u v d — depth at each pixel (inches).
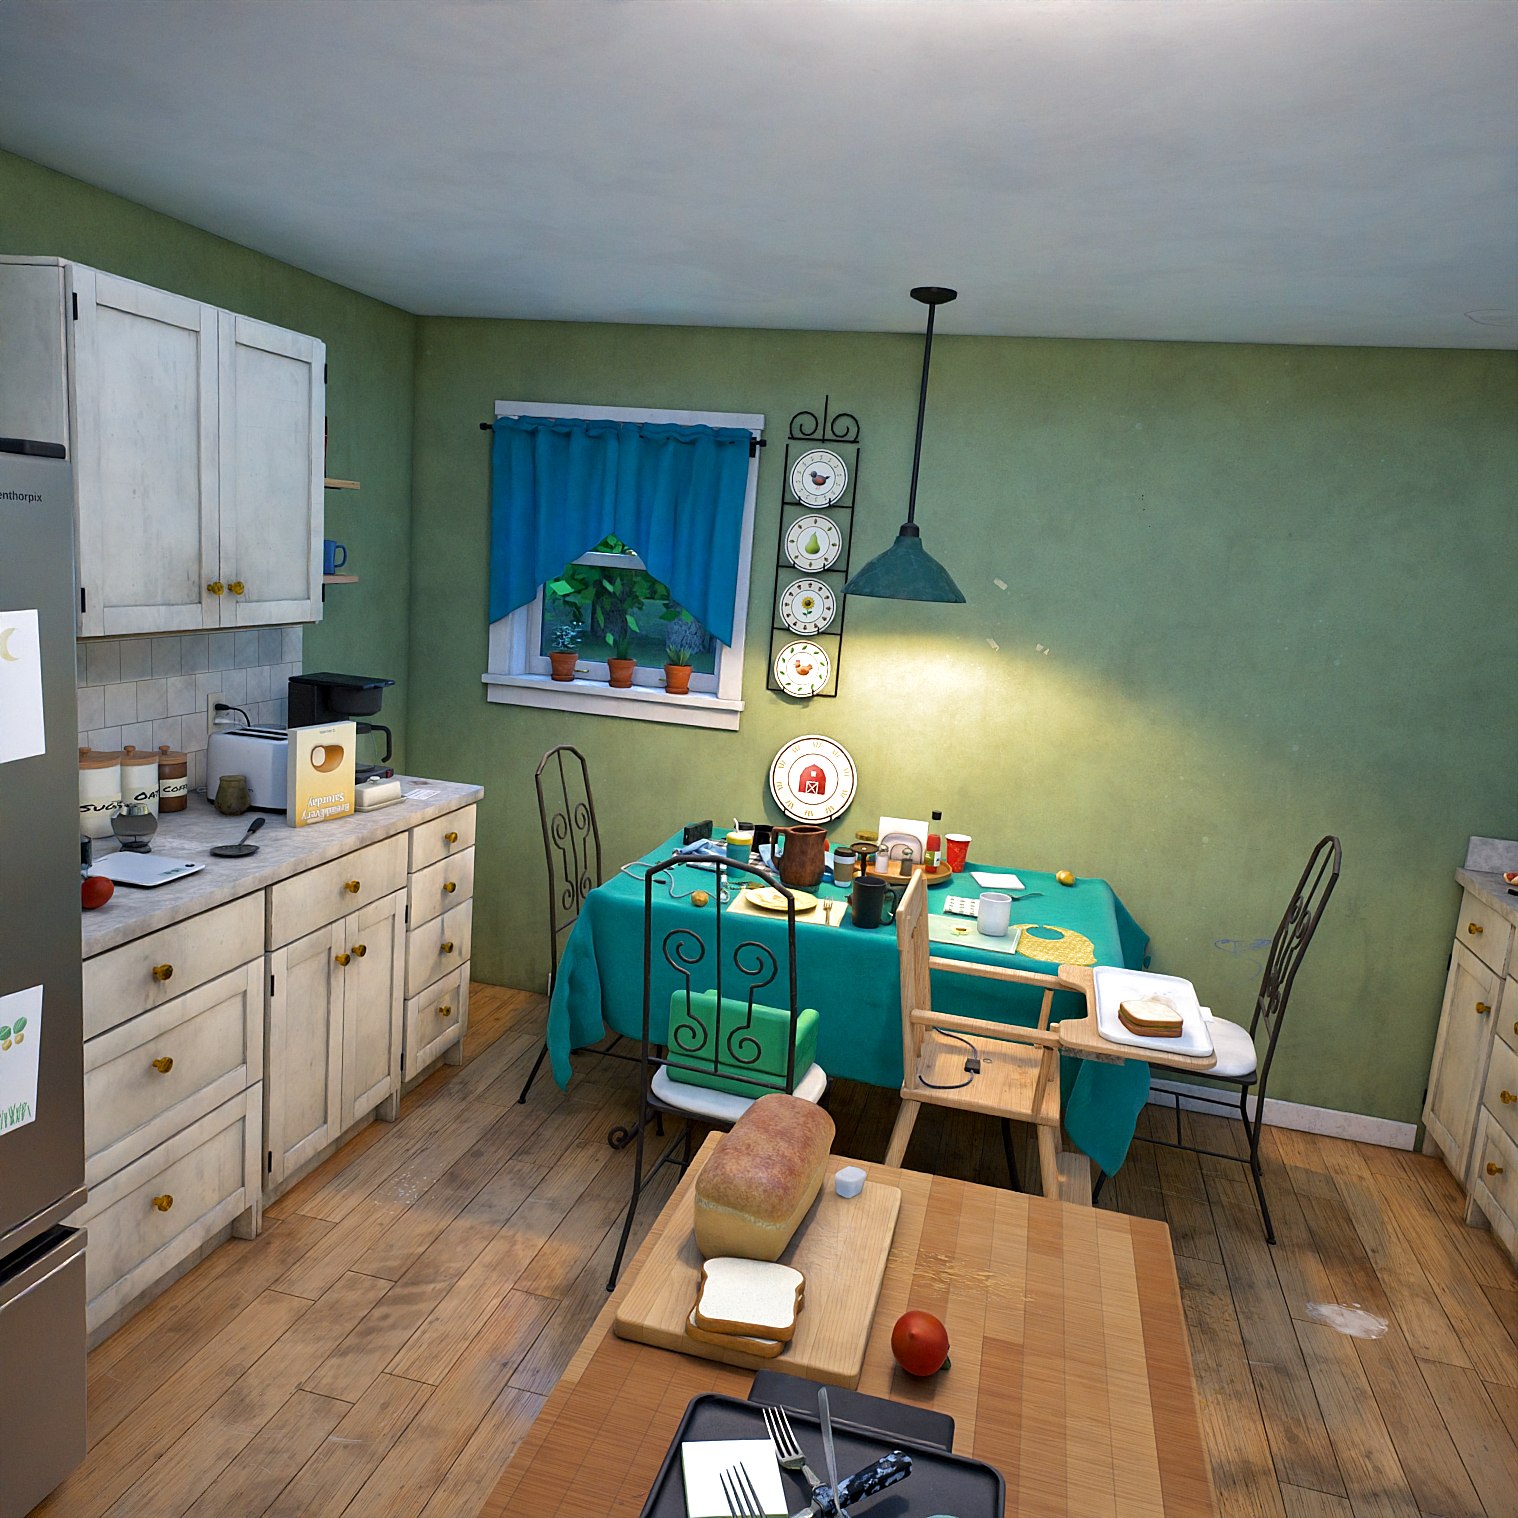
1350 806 143.89
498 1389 94.89
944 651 153.07
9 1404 74.81
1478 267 100.92
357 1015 123.81
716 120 78.97
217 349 108.71
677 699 161.39
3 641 67.36
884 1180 60.82
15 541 67.41
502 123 83.02
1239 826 147.36
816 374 151.85
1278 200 86.87
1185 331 135.04
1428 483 136.75
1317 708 143.15
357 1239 112.84
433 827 134.13
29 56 78.44
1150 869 150.79
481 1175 125.32
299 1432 89.13
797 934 119.52
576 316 154.97
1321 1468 93.83
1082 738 150.43
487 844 173.67
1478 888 134.49
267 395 116.49
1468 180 80.20
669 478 155.02
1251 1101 151.50
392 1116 134.66
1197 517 143.25
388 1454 87.66
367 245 124.10
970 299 126.66
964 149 80.84
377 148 91.08
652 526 155.67
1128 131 75.43
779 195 94.56
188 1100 99.14
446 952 139.18
